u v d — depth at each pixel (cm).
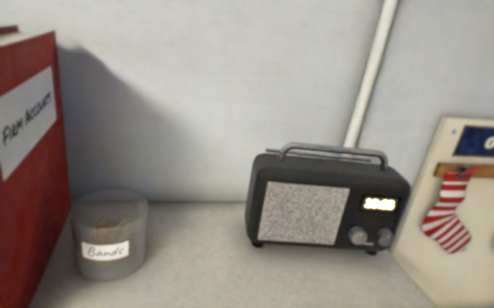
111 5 50.7
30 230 40.5
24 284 39.6
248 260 54.1
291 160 54.8
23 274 39.1
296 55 60.2
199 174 65.9
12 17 48.8
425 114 71.9
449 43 66.1
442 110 72.5
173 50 55.2
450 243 86.5
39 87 42.2
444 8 62.8
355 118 65.3
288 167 52.0
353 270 55.7
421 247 86.9
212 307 44.8
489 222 88.5
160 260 51.4
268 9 55.8
